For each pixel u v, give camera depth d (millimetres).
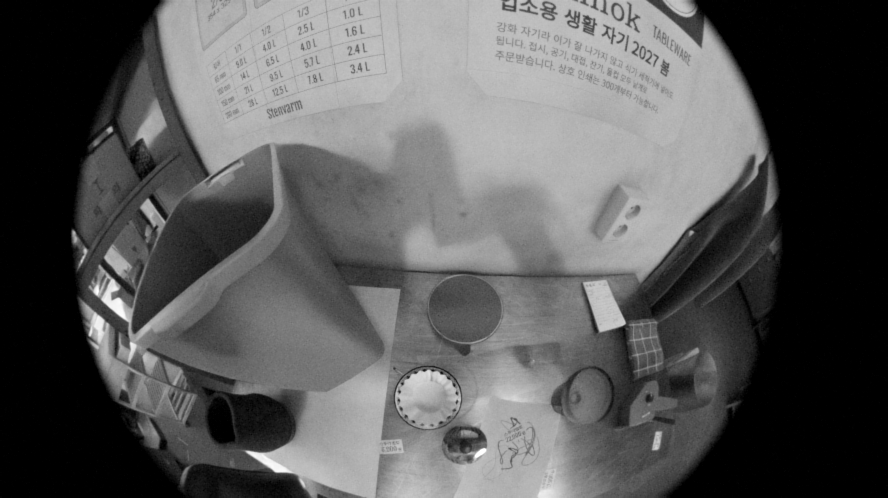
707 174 176
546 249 436
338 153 316
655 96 146
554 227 384
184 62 126
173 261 133
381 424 295
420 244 470
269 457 199
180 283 135
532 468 202
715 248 232
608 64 149
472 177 329
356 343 263
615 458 152
